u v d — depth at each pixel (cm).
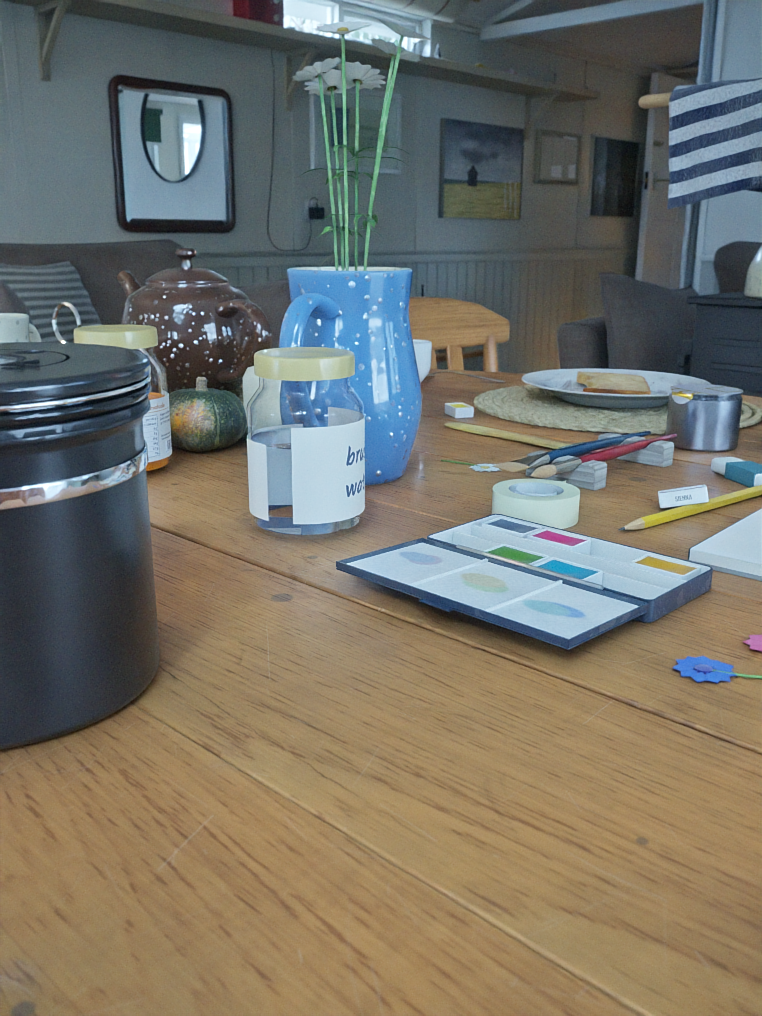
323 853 27.8
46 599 32.3
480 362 425.1
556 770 32.1
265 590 48.2
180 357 93.0
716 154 126.8
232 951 24.0
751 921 25.1
